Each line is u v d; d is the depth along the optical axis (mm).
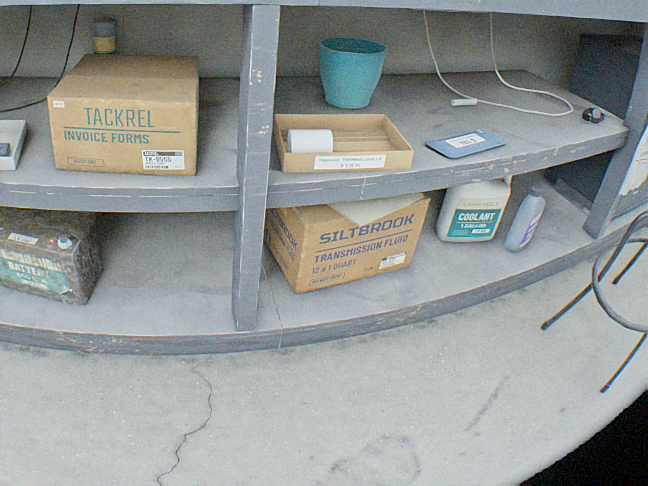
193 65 1034
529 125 1114
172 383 801
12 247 887
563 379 640
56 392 704
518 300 1015
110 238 1216
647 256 1016
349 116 1081
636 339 643
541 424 504
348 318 941
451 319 993
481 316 983
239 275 845
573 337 789
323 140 904
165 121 828
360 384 802
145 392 762
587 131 1051
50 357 814
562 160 994
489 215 1175
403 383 788
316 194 872
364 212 1008
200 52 1425
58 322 853
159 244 1214
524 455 406
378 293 1026
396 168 905
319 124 1083
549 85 1460
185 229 1297
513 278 1036
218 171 887
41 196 783
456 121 1152
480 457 471
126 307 946
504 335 886
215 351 909
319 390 793
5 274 916
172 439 626
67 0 651
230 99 1271
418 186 913
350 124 1087
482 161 929
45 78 1348
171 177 853
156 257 1155
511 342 852
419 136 1064
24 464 431
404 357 877
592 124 1097
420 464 508
